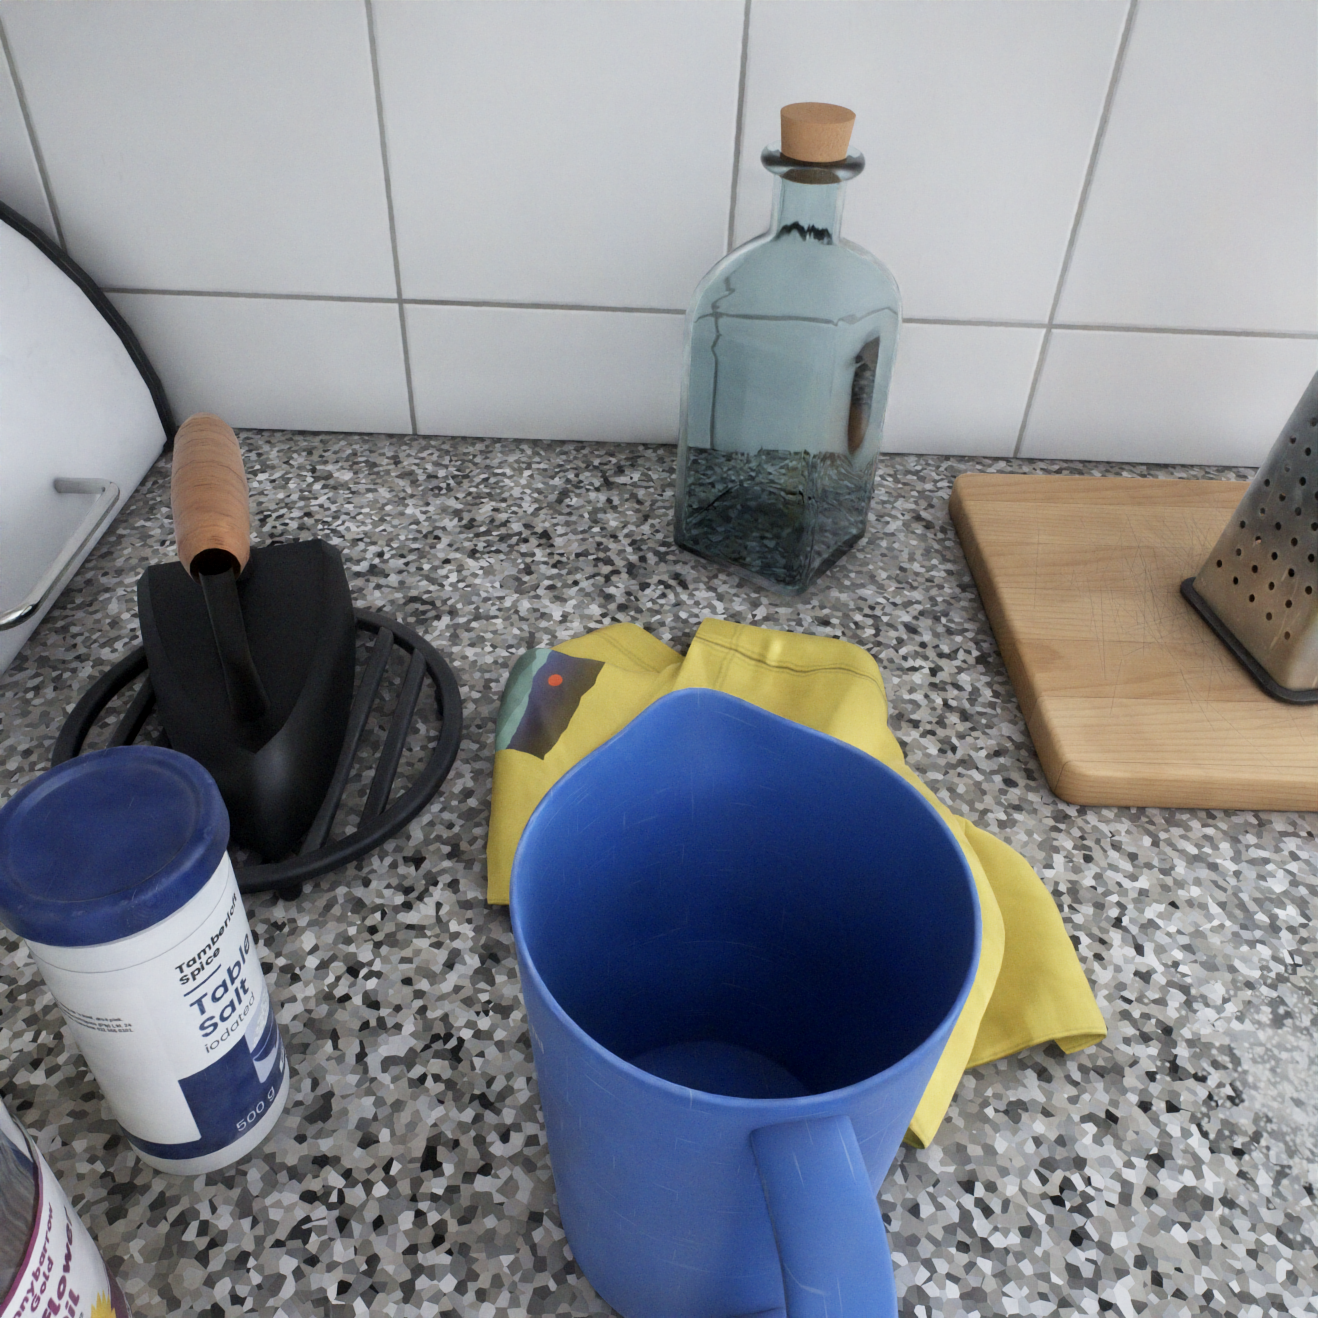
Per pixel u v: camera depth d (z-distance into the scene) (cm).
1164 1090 40.8
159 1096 34.2
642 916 36.5
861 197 64.5
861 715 51.4
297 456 72.2
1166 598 59.7
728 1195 26.6
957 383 71.4
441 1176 37.6
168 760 32.7
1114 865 48.7
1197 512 66.2
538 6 58.8
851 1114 24.7
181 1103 34.7
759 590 62.8
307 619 50.3
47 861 30.0
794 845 34.8
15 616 50.4
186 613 50.4
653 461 73.1
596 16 59.0
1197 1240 36.8
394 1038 41.4
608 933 35.9
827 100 61.3
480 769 51.8
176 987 31.7
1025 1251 36.4
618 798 33.0
